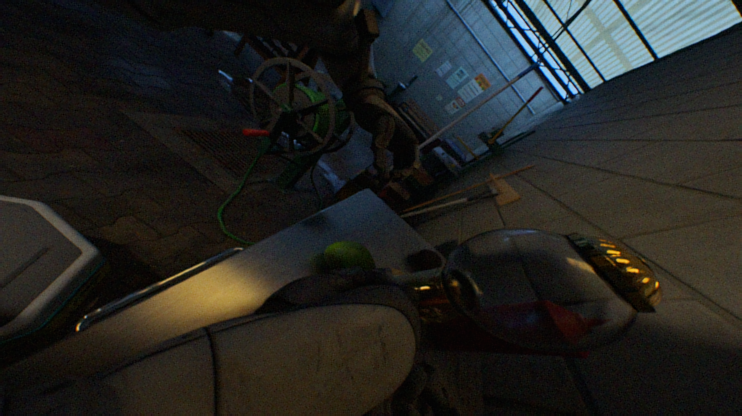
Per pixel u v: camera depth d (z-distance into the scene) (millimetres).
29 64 822
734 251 307
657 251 371
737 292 266
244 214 1058
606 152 851
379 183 1618
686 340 254
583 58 2737
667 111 873
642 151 701
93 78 956
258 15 205
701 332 253
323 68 3888
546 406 272
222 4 201
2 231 427
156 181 878
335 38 214
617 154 783
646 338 276
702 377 223
